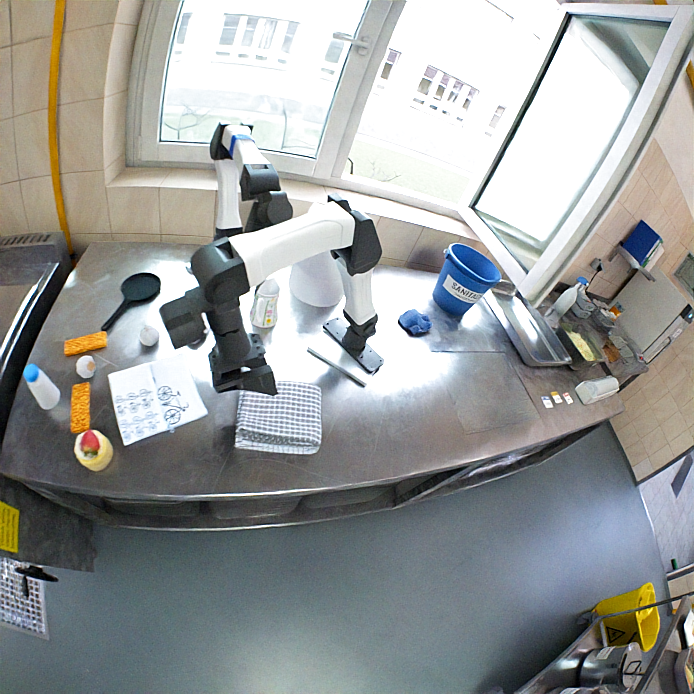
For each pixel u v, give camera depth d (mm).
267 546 1125
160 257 877
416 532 1353
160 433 546
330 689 725
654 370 2002
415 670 845
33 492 481
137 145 857
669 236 1589
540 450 1555
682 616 387
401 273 1241
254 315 801
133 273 796
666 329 1559
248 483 547
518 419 892
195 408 601
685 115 717
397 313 1050
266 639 839
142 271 813
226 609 882
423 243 1325
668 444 1743
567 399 1053
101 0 274
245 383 499
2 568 467
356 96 938
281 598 986
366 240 473
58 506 599
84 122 576
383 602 1075
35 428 421
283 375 743
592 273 1761
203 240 1075
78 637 486
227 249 398
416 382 864
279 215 559
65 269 741
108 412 526
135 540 929
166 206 924
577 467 1950
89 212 823
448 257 1061
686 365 1661
